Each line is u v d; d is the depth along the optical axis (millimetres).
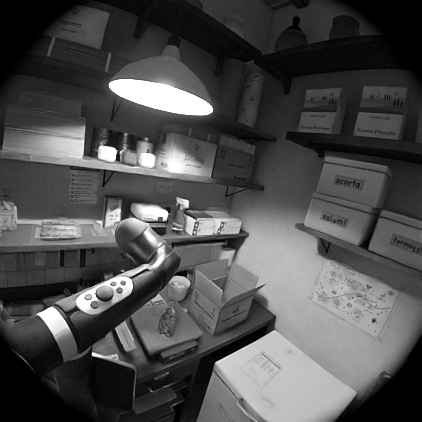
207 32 1082
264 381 972
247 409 869
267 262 1540
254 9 1409
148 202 1379
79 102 808
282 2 1386
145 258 523
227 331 1230
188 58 1252
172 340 994
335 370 1115
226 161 1324
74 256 1177
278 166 1493
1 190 884
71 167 1054
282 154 1470
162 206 1436
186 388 1158
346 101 1075
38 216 1019
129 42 1033
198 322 1257
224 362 1051
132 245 537
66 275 1175
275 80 1519
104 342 964
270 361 1104
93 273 1274
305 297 1304
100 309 338
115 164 915
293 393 921
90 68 744
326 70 1189
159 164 1207
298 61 1177
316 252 1266
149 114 1221
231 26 1154
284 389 939
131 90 742
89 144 1078
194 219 1366
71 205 1107
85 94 994
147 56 1111
